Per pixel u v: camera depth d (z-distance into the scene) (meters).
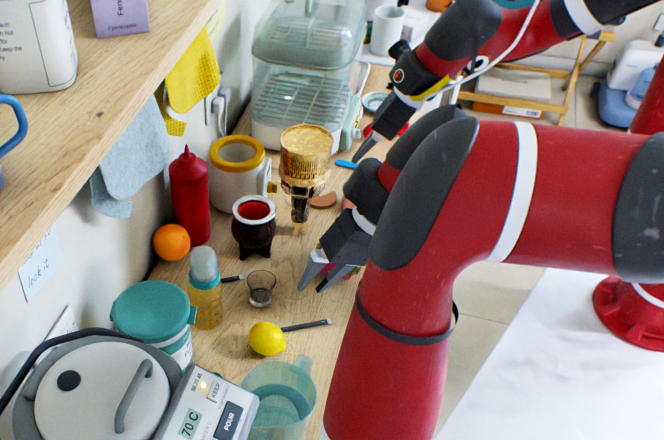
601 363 1.214
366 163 0.903
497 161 0.435
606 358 1.221
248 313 1.263
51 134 0.608
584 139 0.435
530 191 0.429
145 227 1.294
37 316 0.967
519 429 1.131
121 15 0.713
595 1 0.994
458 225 0.450
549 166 0.427
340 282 1.306
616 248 0.430
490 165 0.436
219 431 0.790
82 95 0.651
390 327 0.511
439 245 0.461
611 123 2.996
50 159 0.582
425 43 1.097
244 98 1.756
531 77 3.123
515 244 0.450
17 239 0.513
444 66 1.094
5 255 0.502
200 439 0.780
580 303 1.312
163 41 0.718
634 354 1.224
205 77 1.180
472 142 0.441
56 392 0.808
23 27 0.604
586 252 0.442
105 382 0.812
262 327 1.161
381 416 0.561
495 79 3.125
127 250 1.235
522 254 0.457
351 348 0.559
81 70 0.684
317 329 1.229
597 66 3.287
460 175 0.443
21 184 0.560
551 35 1.076
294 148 1.214
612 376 1.194
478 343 2.239
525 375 1.204
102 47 0.715
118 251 1.195
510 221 0.438
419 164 0.465
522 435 1.123
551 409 1.154
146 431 0.773
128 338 0.913
